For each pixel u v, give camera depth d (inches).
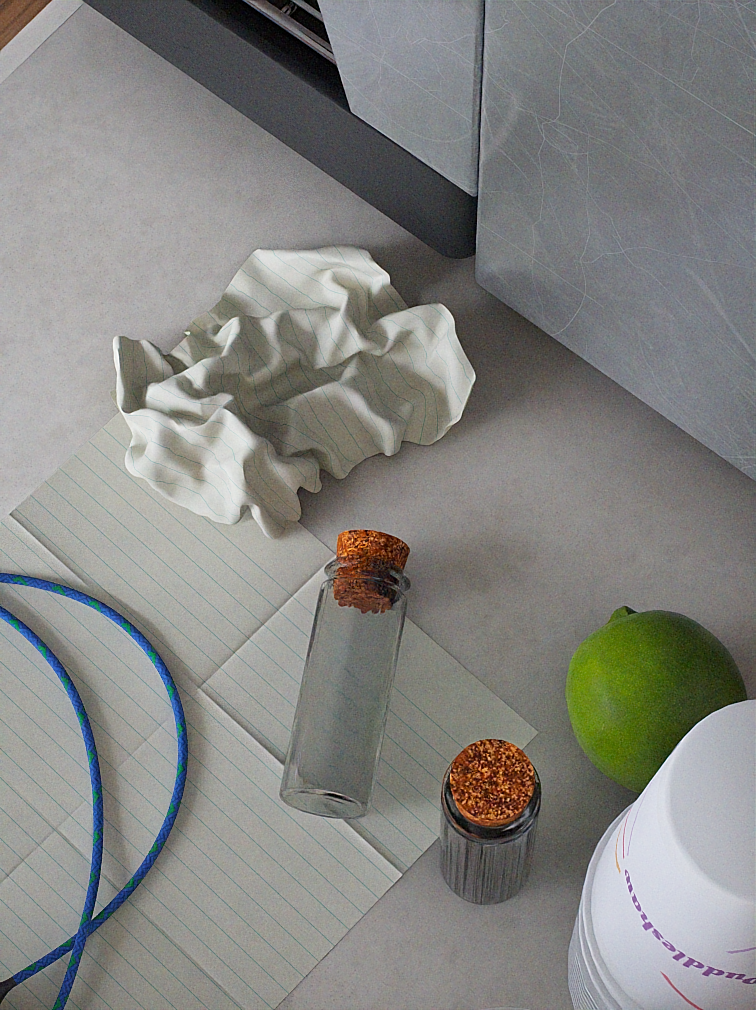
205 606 36.48
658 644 33.70
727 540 36.79
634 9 28.45
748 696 35.81
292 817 35.17
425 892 34.72
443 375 37.57
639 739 33.41
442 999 34.12
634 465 37.30
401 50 33.27
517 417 37.65
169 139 39.71
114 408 37.81
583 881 34.75
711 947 27.29
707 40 27.90
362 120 35.91
